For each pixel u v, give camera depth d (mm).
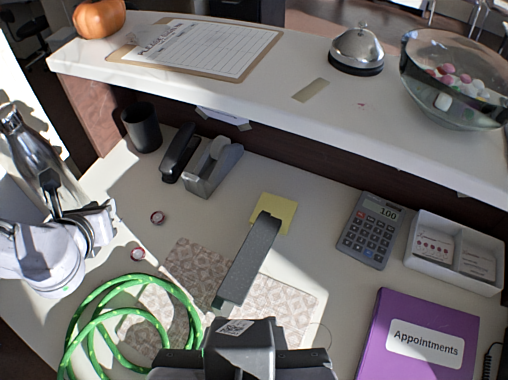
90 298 512
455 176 310
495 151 323
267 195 640
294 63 425
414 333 455
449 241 547
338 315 502
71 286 335
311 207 631
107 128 703
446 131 342
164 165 648
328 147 608
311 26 2737
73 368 446
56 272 305
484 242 542
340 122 349
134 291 533
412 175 558
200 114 700
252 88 390
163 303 518
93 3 465
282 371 141
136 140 692
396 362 430
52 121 2036
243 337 137
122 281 534
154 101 739
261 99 376
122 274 552
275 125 382
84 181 687
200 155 722
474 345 430
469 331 446
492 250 545
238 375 119
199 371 141
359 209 605
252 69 414
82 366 450
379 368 427
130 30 478
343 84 394
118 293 530
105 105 669
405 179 574
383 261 543
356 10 3024
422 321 465
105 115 681
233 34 478
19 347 1122
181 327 494
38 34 2364
